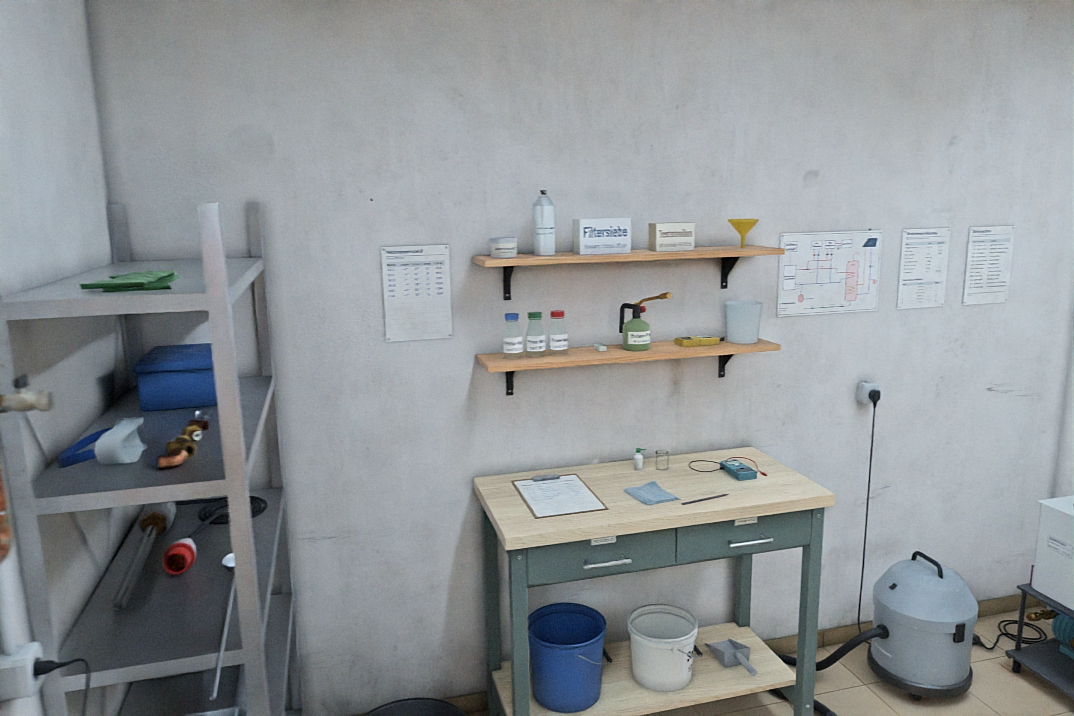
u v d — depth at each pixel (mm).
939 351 3036
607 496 2432
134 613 1712
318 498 2501
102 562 1906
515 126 2446
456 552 2661
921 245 2918
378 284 2427
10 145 1522
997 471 3227
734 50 2588
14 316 1352
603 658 2767
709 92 2592
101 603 1757
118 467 1575
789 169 2723
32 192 1620
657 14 2498
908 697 2822
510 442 2639
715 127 2621
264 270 2294
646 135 2563
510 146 2453
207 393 2023
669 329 2716
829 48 2677
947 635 2703
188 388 2008
